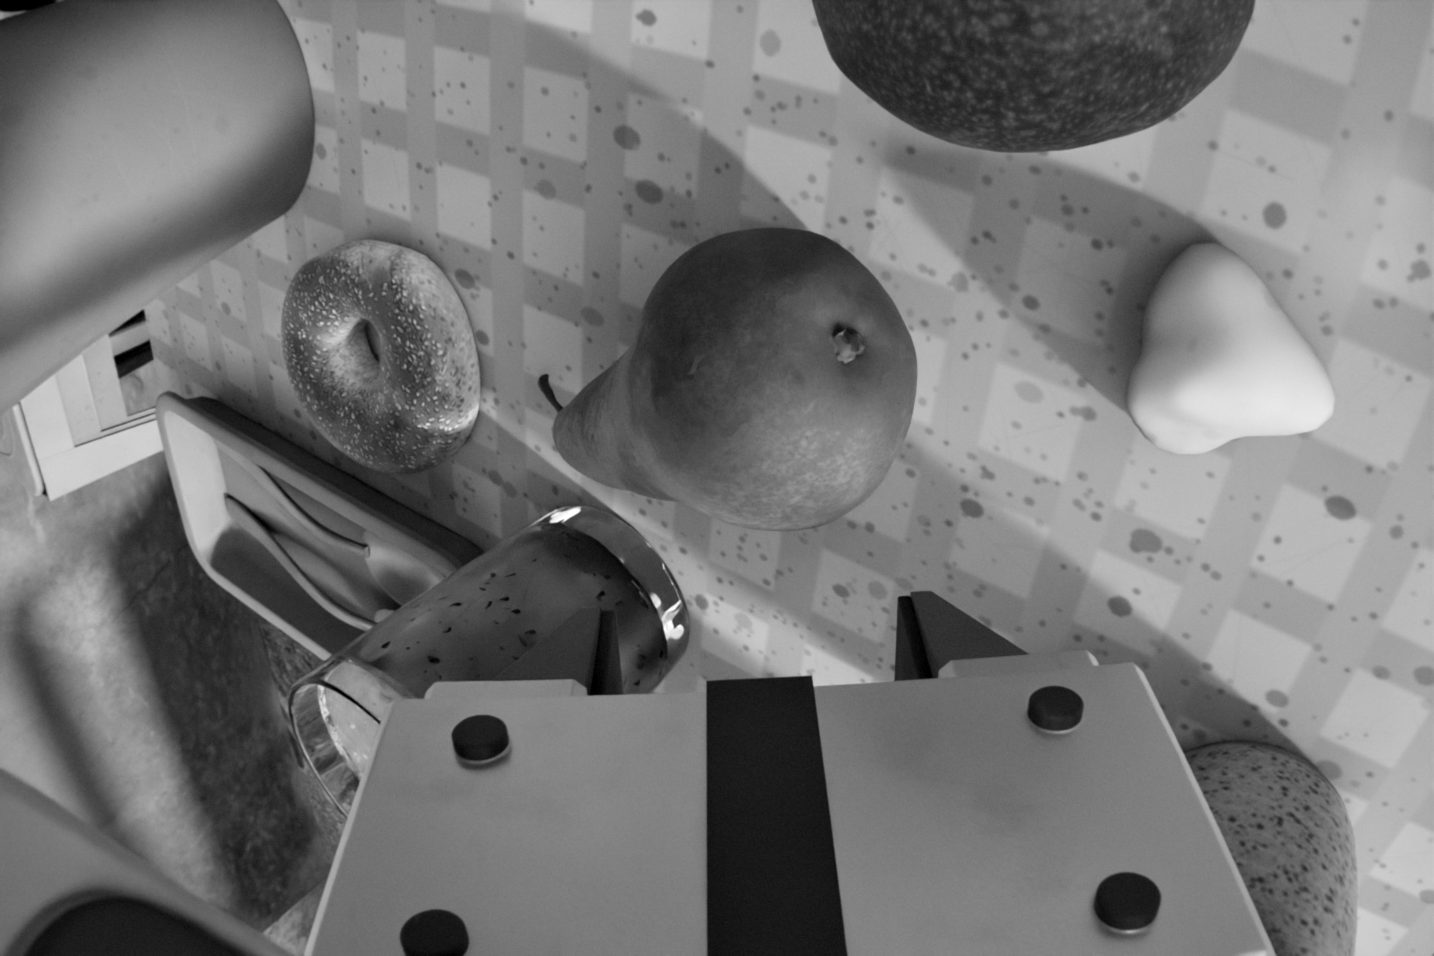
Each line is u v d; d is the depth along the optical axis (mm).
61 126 285
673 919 96
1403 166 192
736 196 290
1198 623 271
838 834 104
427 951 90
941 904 95
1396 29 179
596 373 351
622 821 107
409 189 359
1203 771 263
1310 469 235
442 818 108
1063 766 110
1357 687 251
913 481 302
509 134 323
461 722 119
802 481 244
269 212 383
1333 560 241
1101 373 256
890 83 180
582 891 99
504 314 362
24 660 1859
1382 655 243
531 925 95
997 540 296
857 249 278
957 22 159
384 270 360
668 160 297
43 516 1804
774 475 242
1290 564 249
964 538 302
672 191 301
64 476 1421
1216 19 155
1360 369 218
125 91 302
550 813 108
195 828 2454
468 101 326
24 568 1799
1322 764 267
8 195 273
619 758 116
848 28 179
